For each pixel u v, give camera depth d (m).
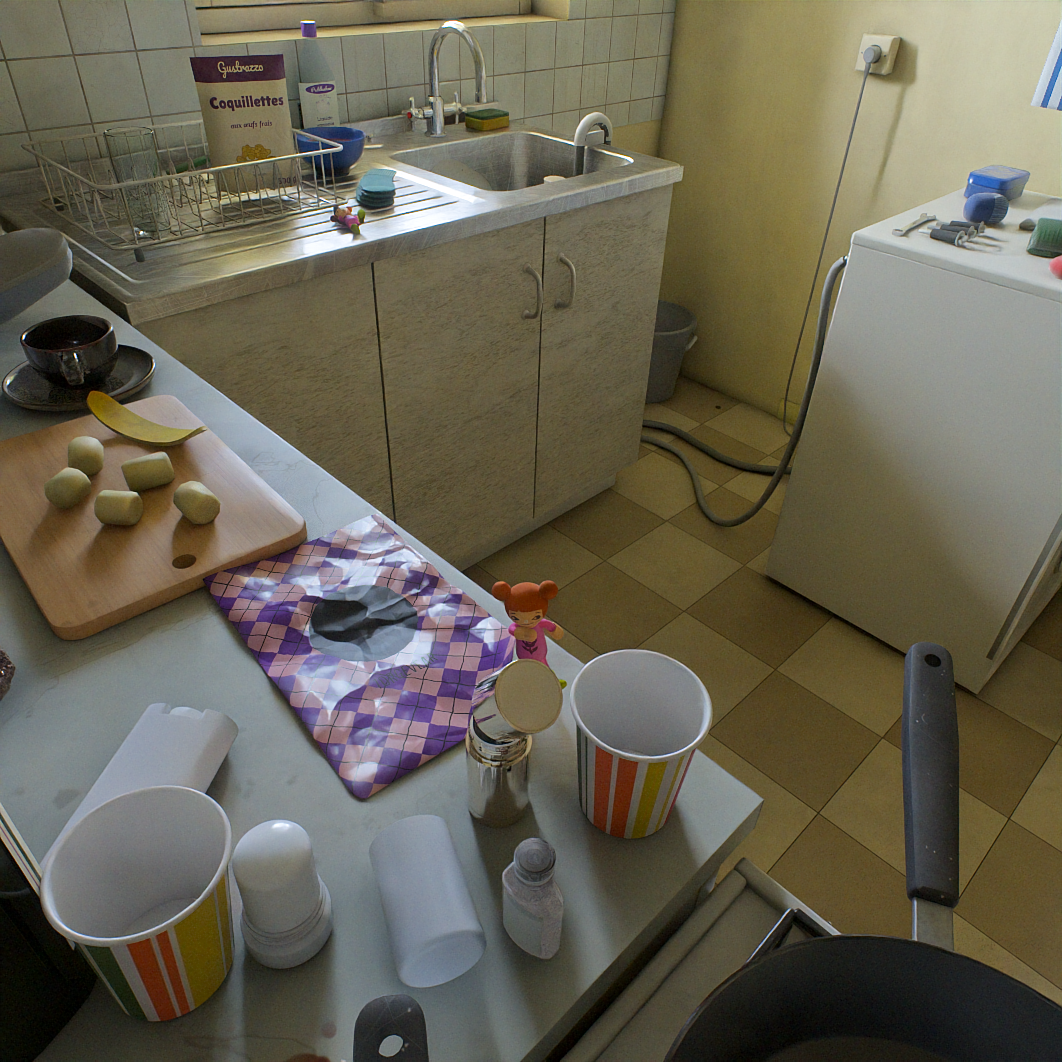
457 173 1.878
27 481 0.715
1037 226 1.414
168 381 0.899
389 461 1.572
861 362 1.604
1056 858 1.441
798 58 2.170
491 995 0.404
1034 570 1.524
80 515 0.679
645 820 0.462
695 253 2.649
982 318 1.411
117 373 0.895
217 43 1.570
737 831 0.487
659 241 1.850
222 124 1.358
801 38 2.144
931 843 0.418
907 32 1.963
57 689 0.549
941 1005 0.381
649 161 1.768
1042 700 1.735
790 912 0.457
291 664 0.567
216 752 0.486
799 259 2.399
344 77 1.759
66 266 0.958
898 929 1.330
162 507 0.691
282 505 0.699
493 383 1.673
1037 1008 0.364
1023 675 1.791
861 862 1.423
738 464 2.408
